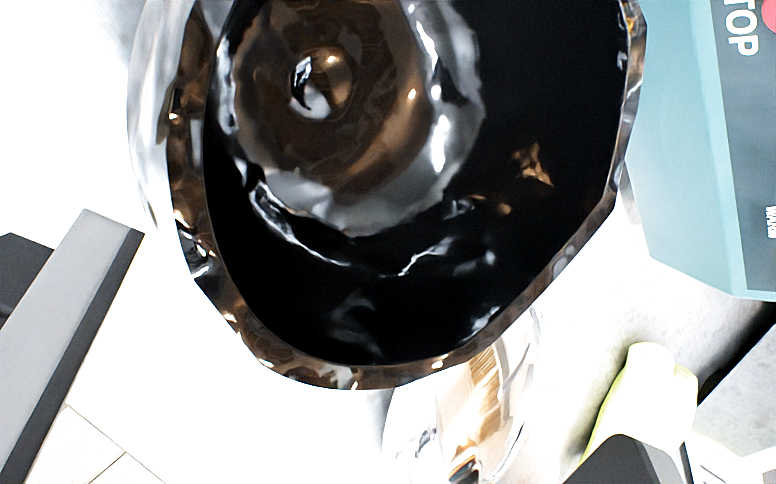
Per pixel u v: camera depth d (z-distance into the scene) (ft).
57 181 0.612
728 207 0.858
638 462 0.313
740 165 0.804
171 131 0.396
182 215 0.412
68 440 3.959
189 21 0.386
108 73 0.605
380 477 0.997
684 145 0.837
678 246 0.988
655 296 1.249
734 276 0.939
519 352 0.930
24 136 0.585
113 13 0.591
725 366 1.516
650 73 0.799
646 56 0.786
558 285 1.075
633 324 1.240
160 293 0.705
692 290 1.317
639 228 1.145
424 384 0.874
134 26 0.603
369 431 0.950
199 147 0.409
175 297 0.716
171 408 0.760
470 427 0.910
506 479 1.183
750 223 0.860
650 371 1.189
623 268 1.160
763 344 1.432
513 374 0.930
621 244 1.132
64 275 0.217
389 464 0.913
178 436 0.777
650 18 0.744
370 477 0.984
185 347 0.743
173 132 0.397
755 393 1.365
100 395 0.707
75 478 4.068
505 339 0.909
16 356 0.186
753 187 0.819
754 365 1.407
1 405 0.173
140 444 0.753
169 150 0.398
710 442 1.331
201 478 0.816
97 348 0.687
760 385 1.373
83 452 4.038
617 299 1.182
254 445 0.844
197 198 0.416
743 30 0.688
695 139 0.815
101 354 0.692
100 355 0.692
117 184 0.642
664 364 1.190
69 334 0.201
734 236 0.888
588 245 1.083
